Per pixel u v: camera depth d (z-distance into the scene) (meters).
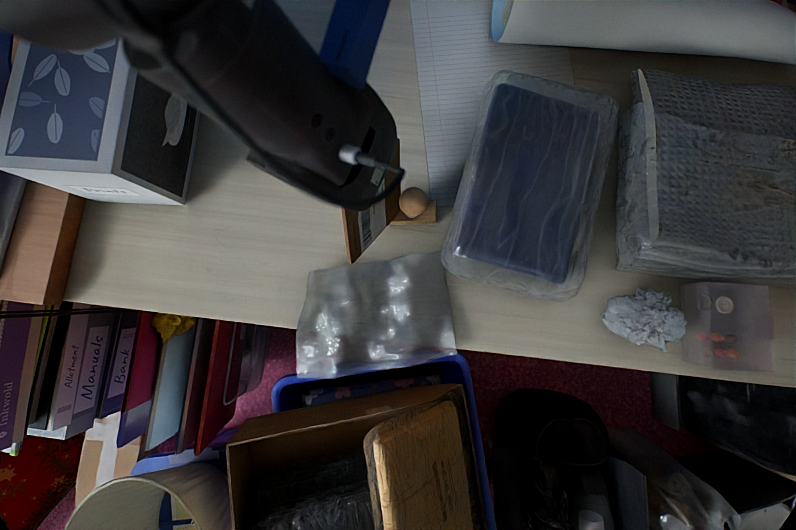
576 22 0.411
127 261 0.447
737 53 0.448
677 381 1.035
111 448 1.014
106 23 0.119
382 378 0.895
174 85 0.149
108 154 0.334
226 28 0.136
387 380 0.808
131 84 0.349
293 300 0.442
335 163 0.231
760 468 0.987
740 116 0.406
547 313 0.442
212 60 0.141
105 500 0.656
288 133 0.195
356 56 0.202
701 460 1.075
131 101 0.350
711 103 0.410
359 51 0.203
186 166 0.450
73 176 0.347
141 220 0.454
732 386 0.857
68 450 1.032
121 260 0.447
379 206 0.394
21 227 0.426
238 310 0.440
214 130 0.469
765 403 0.776
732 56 0.458
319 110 0.198
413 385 0.790
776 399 0.754
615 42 0.436
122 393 0.849
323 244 0.451
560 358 0.436
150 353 0.719
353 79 0.212
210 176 0.462
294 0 0.494
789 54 0.442
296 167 0.230
